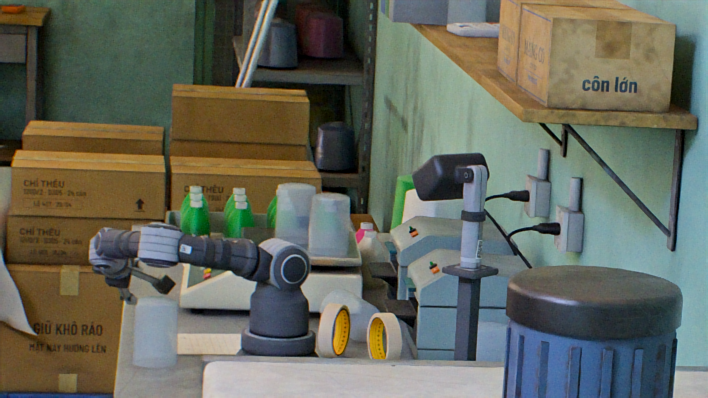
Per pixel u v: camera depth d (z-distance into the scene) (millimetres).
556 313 1685
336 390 2006
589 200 3552
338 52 7738
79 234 5751
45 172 5690
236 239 4323
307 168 5982
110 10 9728
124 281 3209
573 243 3598
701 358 2788
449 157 2880
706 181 2787
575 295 1686
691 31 2889
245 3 7171
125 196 5750
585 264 3570
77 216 5735
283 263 3049
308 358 2114
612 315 1680
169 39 9808
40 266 5729
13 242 5722
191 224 4333
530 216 3910
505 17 3155
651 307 1693
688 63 2901
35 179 5689
